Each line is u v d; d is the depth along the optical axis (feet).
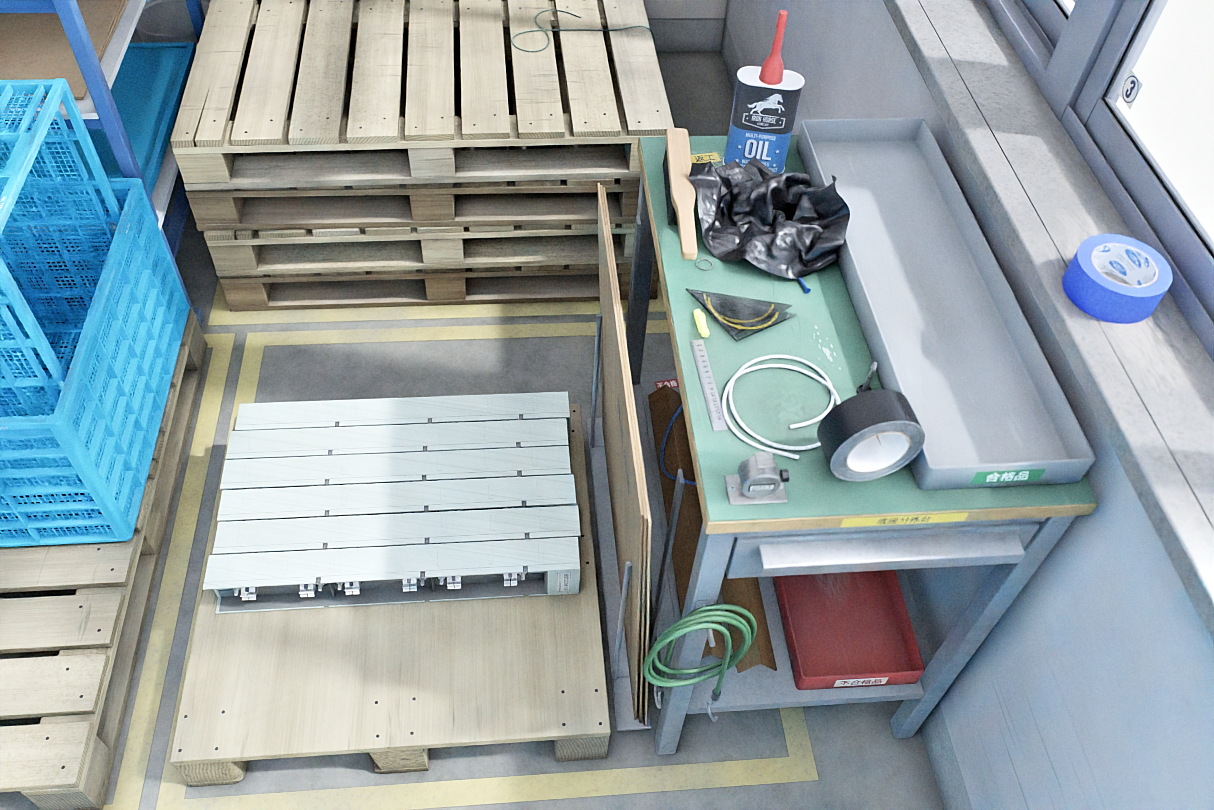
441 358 7.980
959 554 4.221
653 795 5.857
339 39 7.782
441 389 7.773
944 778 5.854
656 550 6.164
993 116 5.070
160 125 7.897
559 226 7.810
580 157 7.552
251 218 7.589
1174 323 4.157
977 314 4.781
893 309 4.779
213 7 8.004
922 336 4.671
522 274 8.164
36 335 5.364
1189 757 3.685
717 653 5.635
